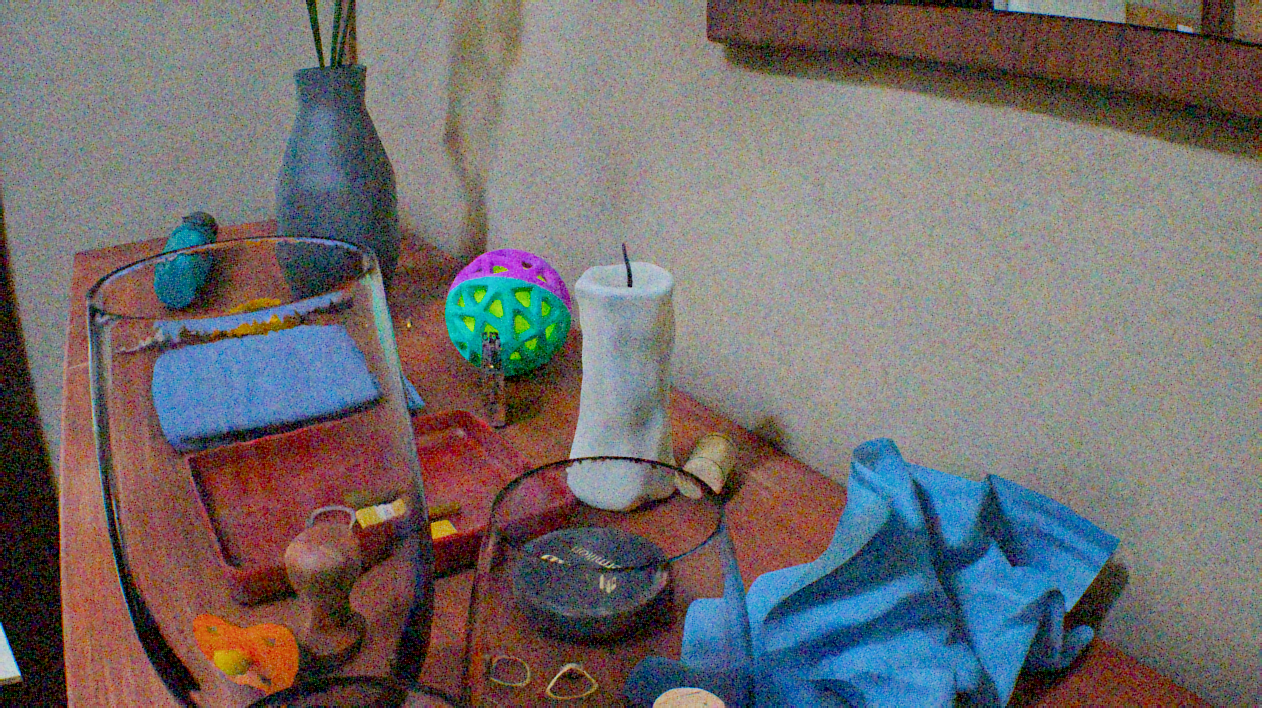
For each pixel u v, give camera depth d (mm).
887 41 385
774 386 533
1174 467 316
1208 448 301
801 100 467
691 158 561
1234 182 274
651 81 582
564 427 557
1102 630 355
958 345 408
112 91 1006
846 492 480
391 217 733
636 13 581
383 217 723
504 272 593
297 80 686
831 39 414
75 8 946
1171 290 306
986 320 391
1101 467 347
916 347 431
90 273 906
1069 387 357
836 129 450
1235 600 294
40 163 983
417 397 557
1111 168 320
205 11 1035
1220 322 289
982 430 403
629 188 629
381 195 717
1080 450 356
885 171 427
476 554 412
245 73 1089
